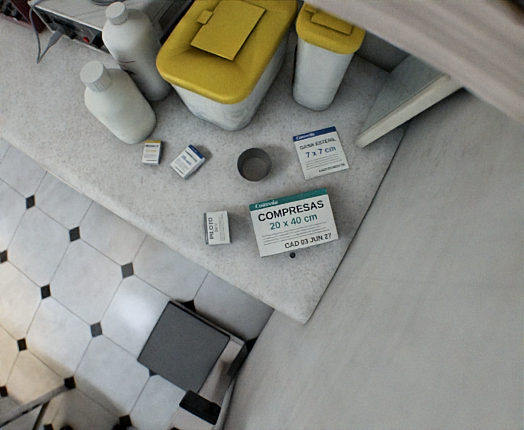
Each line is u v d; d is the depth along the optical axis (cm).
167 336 149.0
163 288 160.6
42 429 149.6
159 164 74.5
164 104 76.6
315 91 67.2
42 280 160.9
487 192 25.8
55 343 156.5
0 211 165.9
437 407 17.8
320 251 72.0
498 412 13.0
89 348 156.4
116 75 58.1
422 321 26.0
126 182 74.1
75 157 75.0
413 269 33.6
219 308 159.3
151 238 163.7
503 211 22.0
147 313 158.9
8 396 151.8
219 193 73.7
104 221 164.9
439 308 24.5
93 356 155.9
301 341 65.8
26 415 150.5
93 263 162.1
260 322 158.4
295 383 51.9
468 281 22.4
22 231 164.3
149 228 73.2
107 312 158.9
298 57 59.1
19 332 157.0
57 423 150.4
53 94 77.4
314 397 39.8
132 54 57.5
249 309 159.2
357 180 74.0
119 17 50.7
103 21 64.4
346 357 38.0
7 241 163.6
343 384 34.0
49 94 77.4
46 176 168.3
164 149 75.1
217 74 56.1
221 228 68.2
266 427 51.5
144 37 55.8
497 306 17.7
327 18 49.5
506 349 15.0
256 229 68.1
